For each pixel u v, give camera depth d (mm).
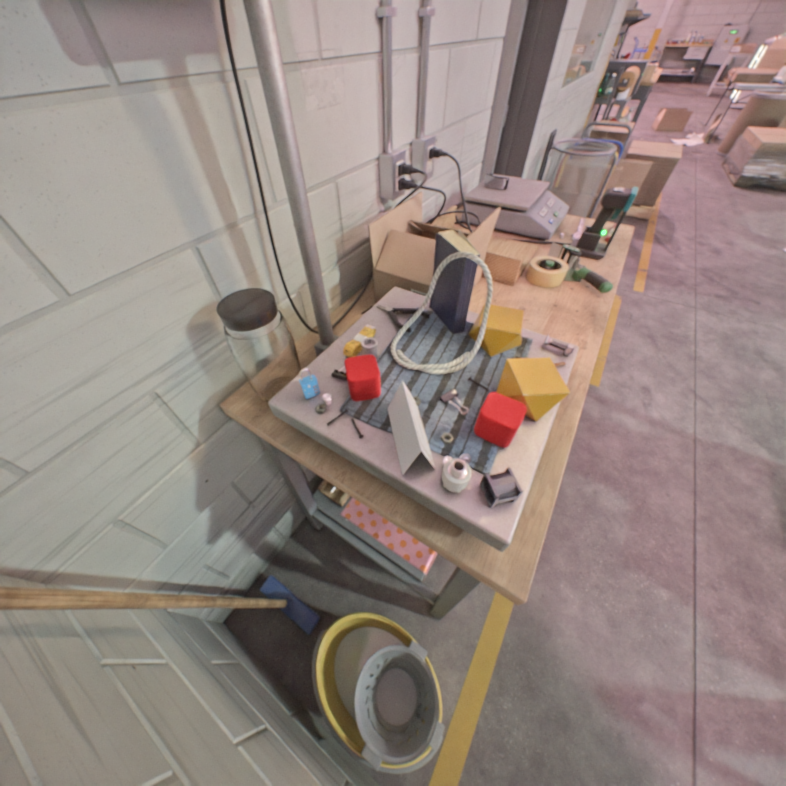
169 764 432
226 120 531
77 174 410
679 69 10184
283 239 725
